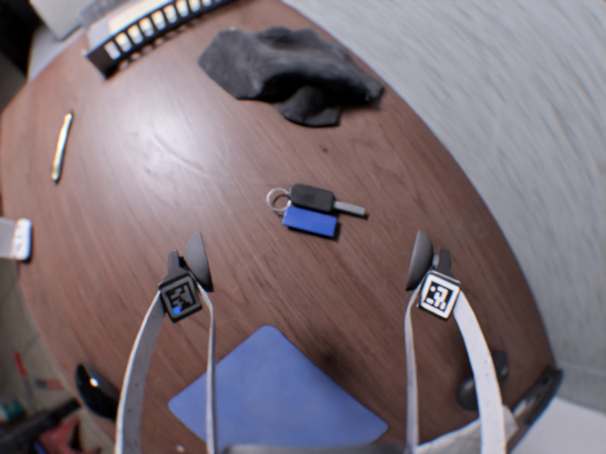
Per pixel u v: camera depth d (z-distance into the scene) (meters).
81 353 0.213
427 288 0.117
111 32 0.304
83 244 0.242
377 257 0.282
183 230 0.264
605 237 0.142
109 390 0.195
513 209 0.275
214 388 0.068
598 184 0.134
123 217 0.257
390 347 0.264
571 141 0.147
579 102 0.116
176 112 0.289
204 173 0.278
